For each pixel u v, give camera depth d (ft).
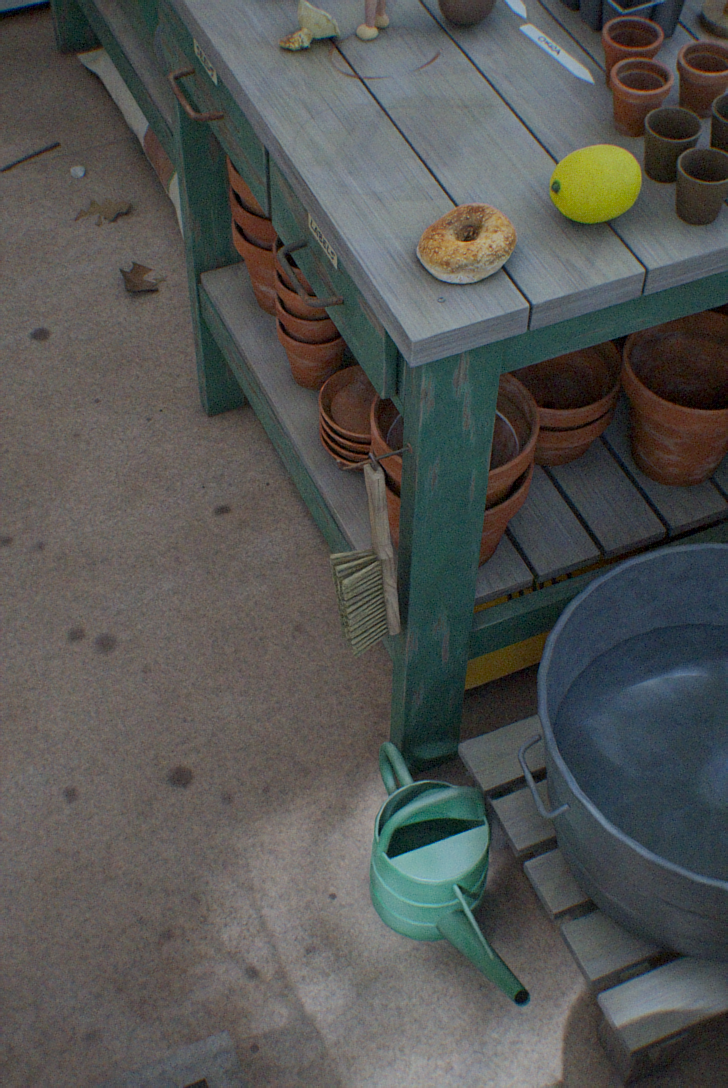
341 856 6.628
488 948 5.839
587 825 5.374
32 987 6.245
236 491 7.940
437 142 5.197
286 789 6.834
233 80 5.461
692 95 5.218
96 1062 6.053
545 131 5.241
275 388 6.986
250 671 7.232
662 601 6.098
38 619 7.413
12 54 10.394
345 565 5.556
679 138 5.075
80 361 8.534
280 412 6.891
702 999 5.657
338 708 7.106
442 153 5.159
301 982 6.268
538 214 4.961
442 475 5.309
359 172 5.090
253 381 7.110
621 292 4.824
